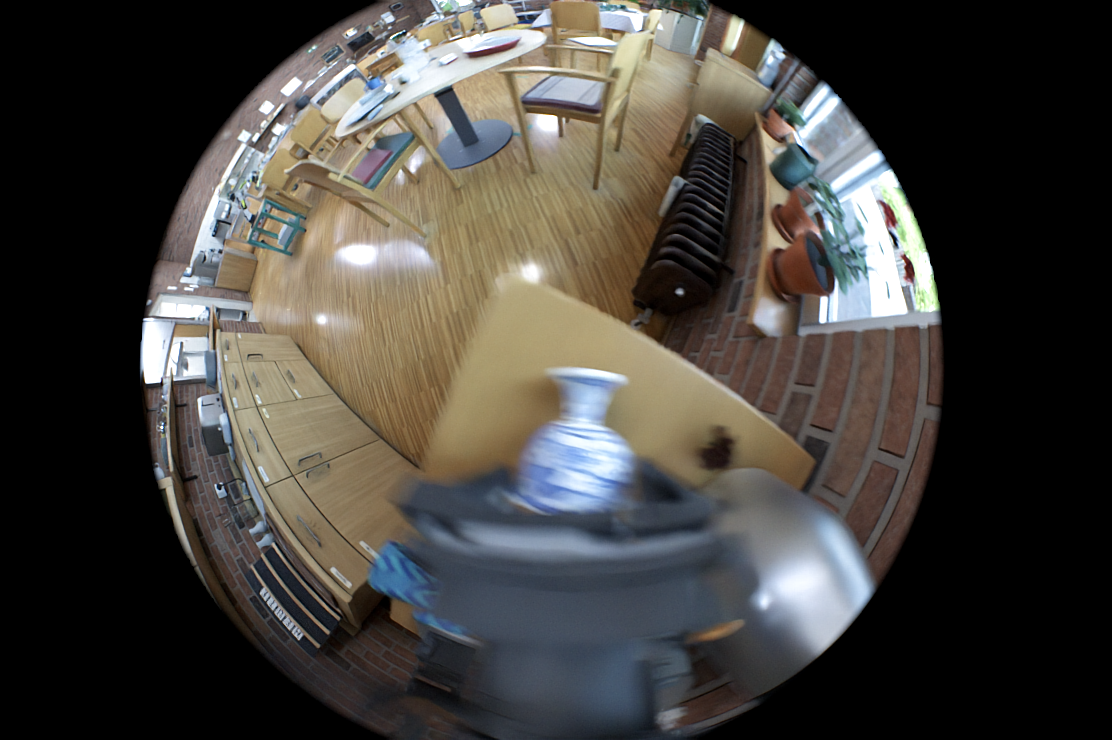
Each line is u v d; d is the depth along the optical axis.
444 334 1.081
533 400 0.164
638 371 0.154
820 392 0.157
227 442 0.297
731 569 0.066
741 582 0.053
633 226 0.945
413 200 1.084
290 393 0.796
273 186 0.615
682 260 0.520
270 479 0.367
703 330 0.613
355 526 0.521
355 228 1.157
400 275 1.106
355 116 0.342
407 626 0.224
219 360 0.373
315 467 0.575
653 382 0.153
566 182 0.971
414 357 1.109
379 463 0.902
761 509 0.083
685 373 0.150
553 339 0.161
